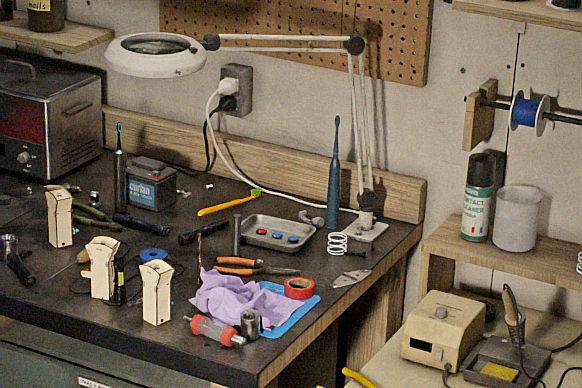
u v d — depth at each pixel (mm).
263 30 2759
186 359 2238
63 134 2822
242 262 2531
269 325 2288
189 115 2954
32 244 2571
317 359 2736
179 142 2940
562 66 2522
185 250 2581
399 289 2822
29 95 2774
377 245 2646
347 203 2800
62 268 2486
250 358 2224
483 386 2448
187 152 2940
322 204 2814
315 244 2636
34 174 2828
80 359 2451
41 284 2424
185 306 2376
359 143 2784
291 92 2813
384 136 2751
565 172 2598
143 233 2641
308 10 2694
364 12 2639
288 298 2415
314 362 2725
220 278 2417
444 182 2726
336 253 2604
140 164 2749
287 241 2639
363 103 2571
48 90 2798
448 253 2583
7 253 2492
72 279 2448
